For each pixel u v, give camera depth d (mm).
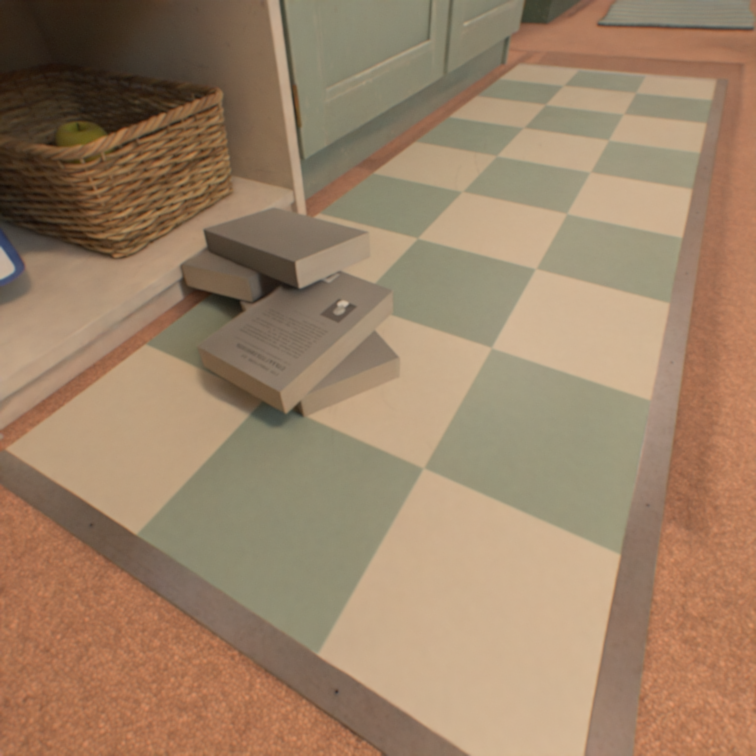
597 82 1224
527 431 430
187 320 555
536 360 496
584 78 1254
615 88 1182
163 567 347
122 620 324
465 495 386
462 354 504
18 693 296
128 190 522
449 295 580
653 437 422
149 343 527
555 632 312
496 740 273
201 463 412
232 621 320
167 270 545
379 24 743
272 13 540
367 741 273
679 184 788
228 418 448
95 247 564
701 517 370
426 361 498
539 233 683
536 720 279
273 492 391
